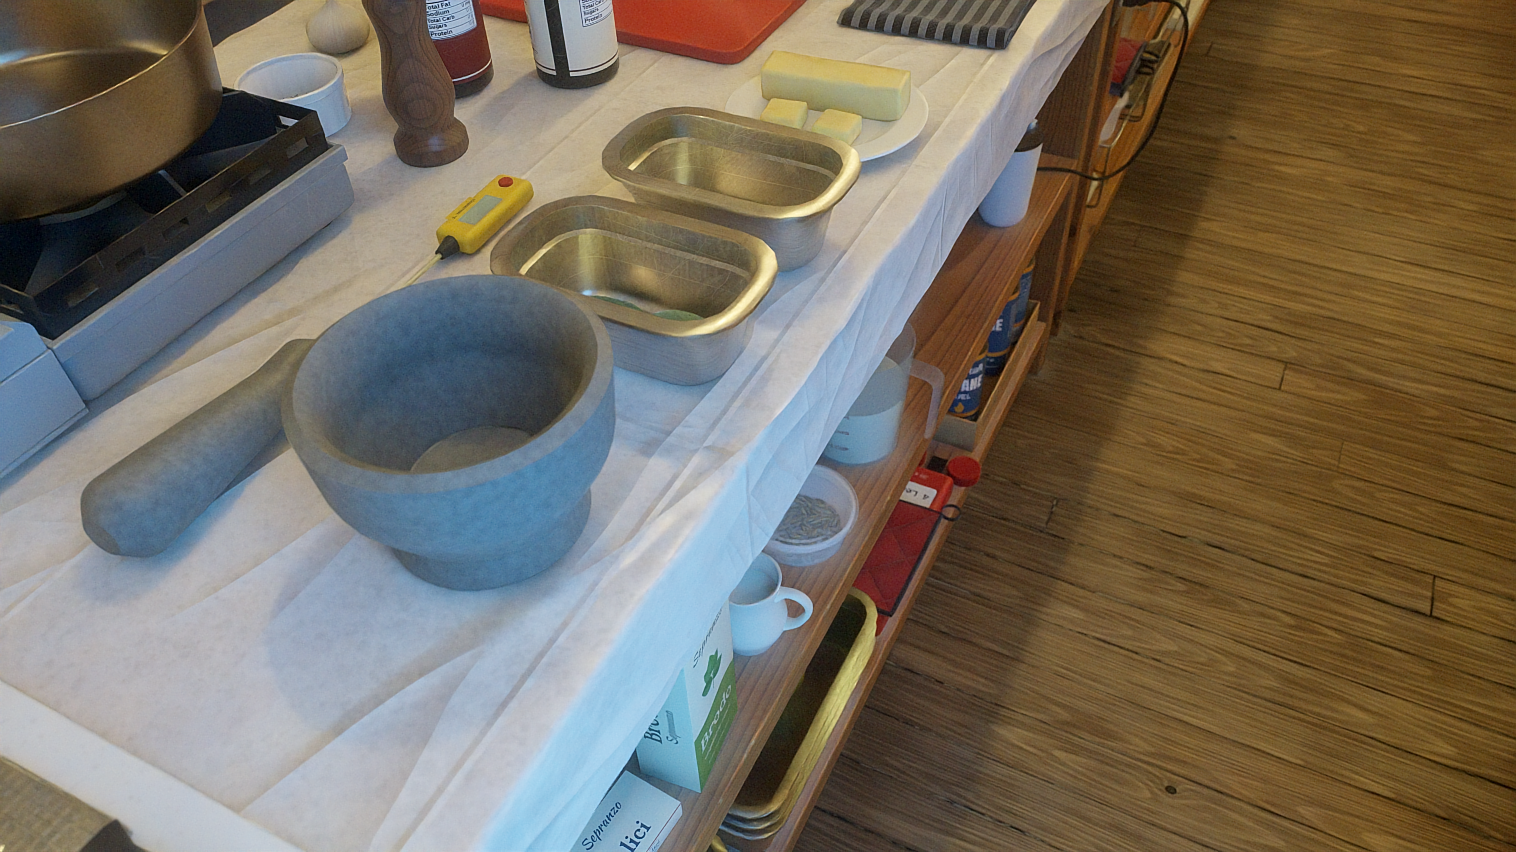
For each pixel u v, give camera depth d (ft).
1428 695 5.085
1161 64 8.416
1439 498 5.919
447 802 1.640
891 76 2.897
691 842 3.168
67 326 2.170
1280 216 7.805
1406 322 6.950
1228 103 8.942
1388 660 5.222
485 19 3.542
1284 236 7.636
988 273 5.018
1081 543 5.780
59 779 1.650
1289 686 5.141
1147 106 8.138
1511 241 7.513
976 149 3.029
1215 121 8.749
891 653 5.338
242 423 2.074
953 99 3.077
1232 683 5.162
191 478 1.971
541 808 1.756
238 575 1.959
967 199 3.108
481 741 1.709
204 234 2.391
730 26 3.351
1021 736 5.003
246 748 1.715
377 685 1.789
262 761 1.698
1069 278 6.677
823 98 2.957
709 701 3.125
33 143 2.080
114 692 1.796
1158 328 6.985
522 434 2.046
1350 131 8.579
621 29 3.361
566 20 3.037
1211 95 9.042
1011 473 6.146
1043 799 4.786
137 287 2.253
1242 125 8.693
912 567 4.991
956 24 3.316
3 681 1.817
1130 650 5.307
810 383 2.324
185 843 1.573
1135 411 6.463
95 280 2.194
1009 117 3.270
